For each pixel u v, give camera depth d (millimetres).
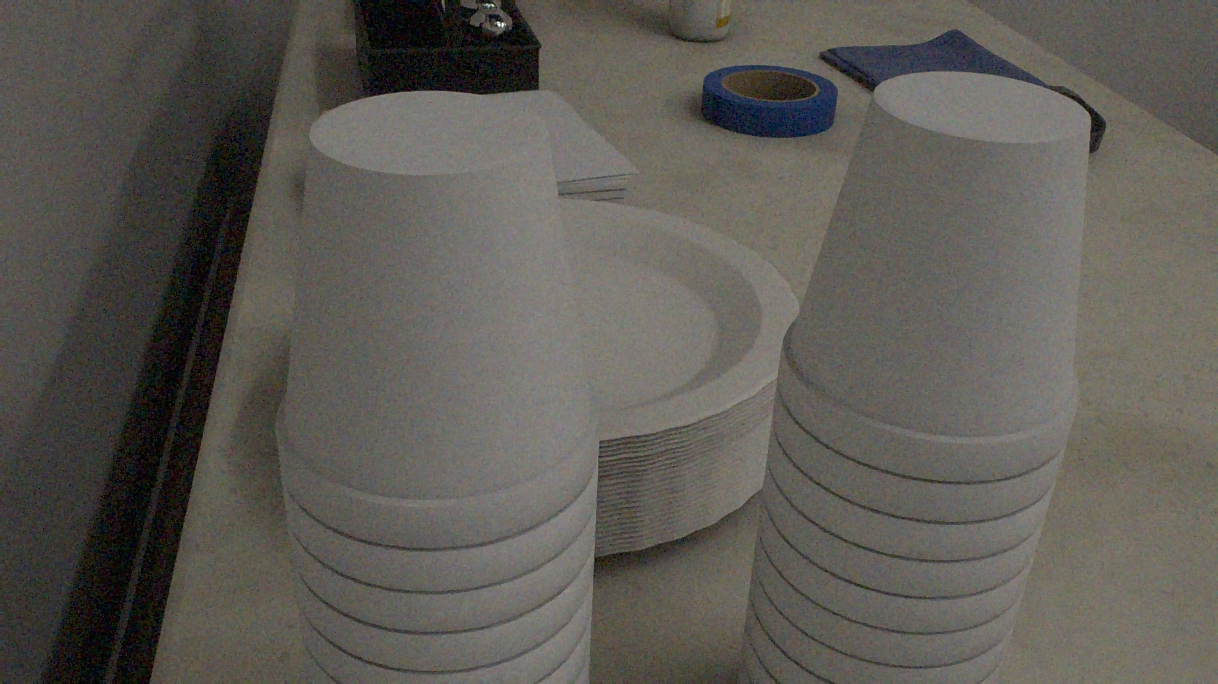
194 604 471
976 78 320
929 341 300
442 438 270
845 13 1295
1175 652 469
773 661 373
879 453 313
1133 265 774
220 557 495
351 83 1026
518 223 262
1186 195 881
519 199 260
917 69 1108
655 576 495
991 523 321
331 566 292
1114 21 1703
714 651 460
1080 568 511
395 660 299
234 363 627
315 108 969
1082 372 653
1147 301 730
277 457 557
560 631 316
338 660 309
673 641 463
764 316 544
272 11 1500
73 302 872
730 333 548
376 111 279
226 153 1582
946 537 321
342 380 270
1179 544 527
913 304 299
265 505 526
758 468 518
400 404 267
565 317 284
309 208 266
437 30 988
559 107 828
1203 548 526
